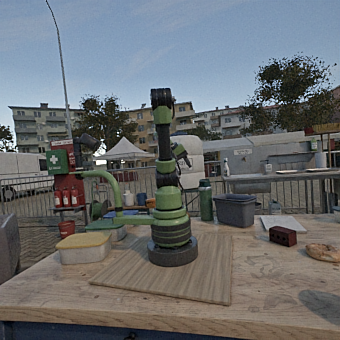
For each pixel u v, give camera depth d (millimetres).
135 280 538
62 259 688
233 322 394
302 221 926
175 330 419
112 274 578
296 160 2778
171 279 529
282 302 430
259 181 2360
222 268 562
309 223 893
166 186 636
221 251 667
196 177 2693
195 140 2701
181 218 627
